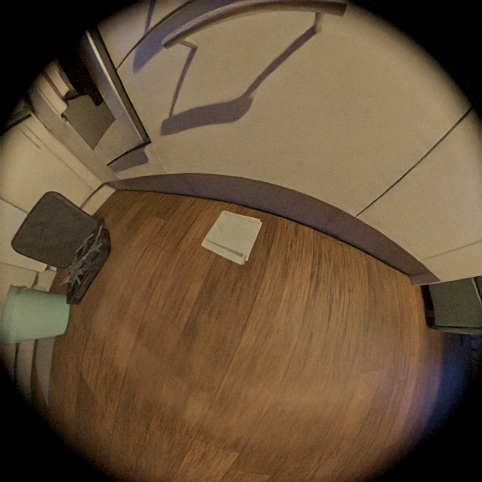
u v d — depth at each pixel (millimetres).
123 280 235
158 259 275
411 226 82
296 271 262
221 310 220
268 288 244
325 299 223
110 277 234
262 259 278
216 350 175
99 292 201
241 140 131
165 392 102
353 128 53
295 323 202
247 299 233
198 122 108
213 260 277
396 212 93
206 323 205
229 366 158
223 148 152
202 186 345
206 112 92
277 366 155
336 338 171
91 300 179
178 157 187
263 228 324
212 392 120
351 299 214
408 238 101
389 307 176
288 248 293
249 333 196
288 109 70
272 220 339
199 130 123
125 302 204
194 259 277
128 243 302
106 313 173
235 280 254
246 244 287
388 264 254
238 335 194
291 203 285
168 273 257
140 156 188
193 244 299
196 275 257
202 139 140
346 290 228
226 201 382
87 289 191
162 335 179
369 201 118
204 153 169
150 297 222
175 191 417
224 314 216
